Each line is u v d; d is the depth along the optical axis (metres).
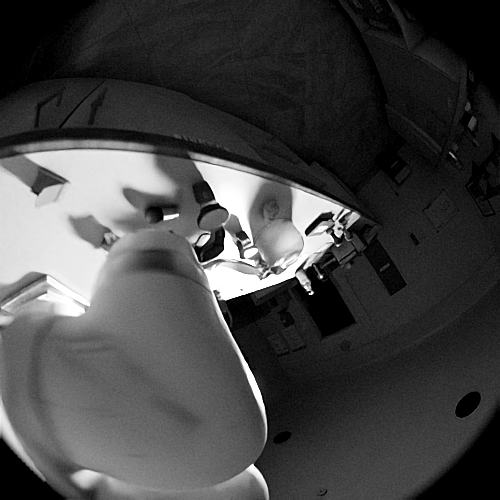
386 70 0.610
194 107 0.478
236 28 0.429
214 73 0.668
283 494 0.698
